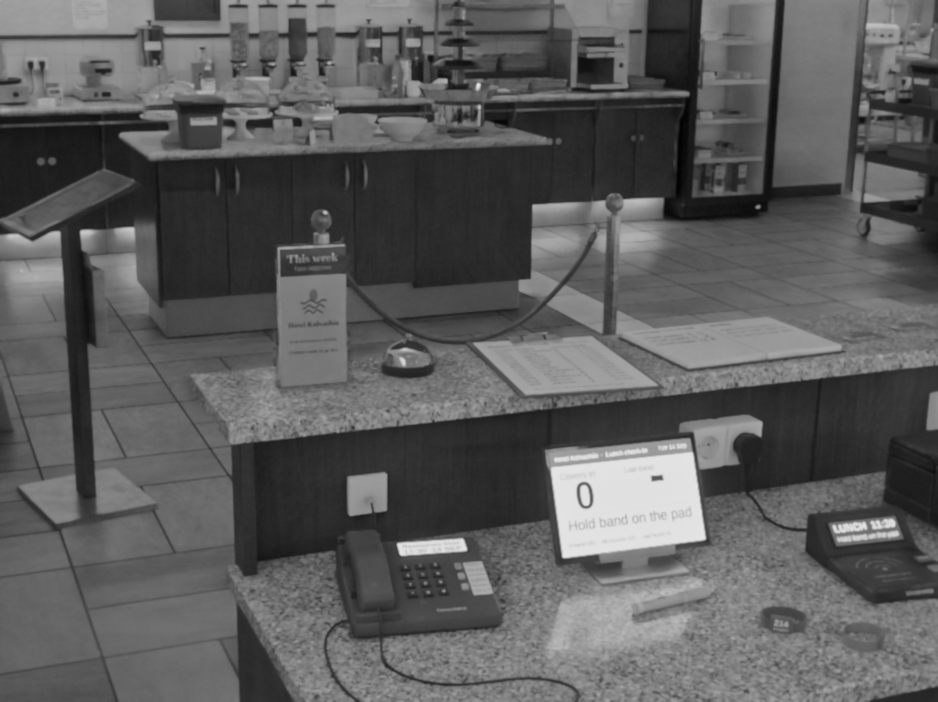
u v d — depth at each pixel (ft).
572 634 6.224
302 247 6.954
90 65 28.075
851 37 35.793
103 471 16.392
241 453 6.598
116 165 27.888
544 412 7.330
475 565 6.555
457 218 23.454
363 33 30.344
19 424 18.213
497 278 23.995
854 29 35.768
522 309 24.454
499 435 7.266
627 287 26.178
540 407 7.125
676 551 7.109
